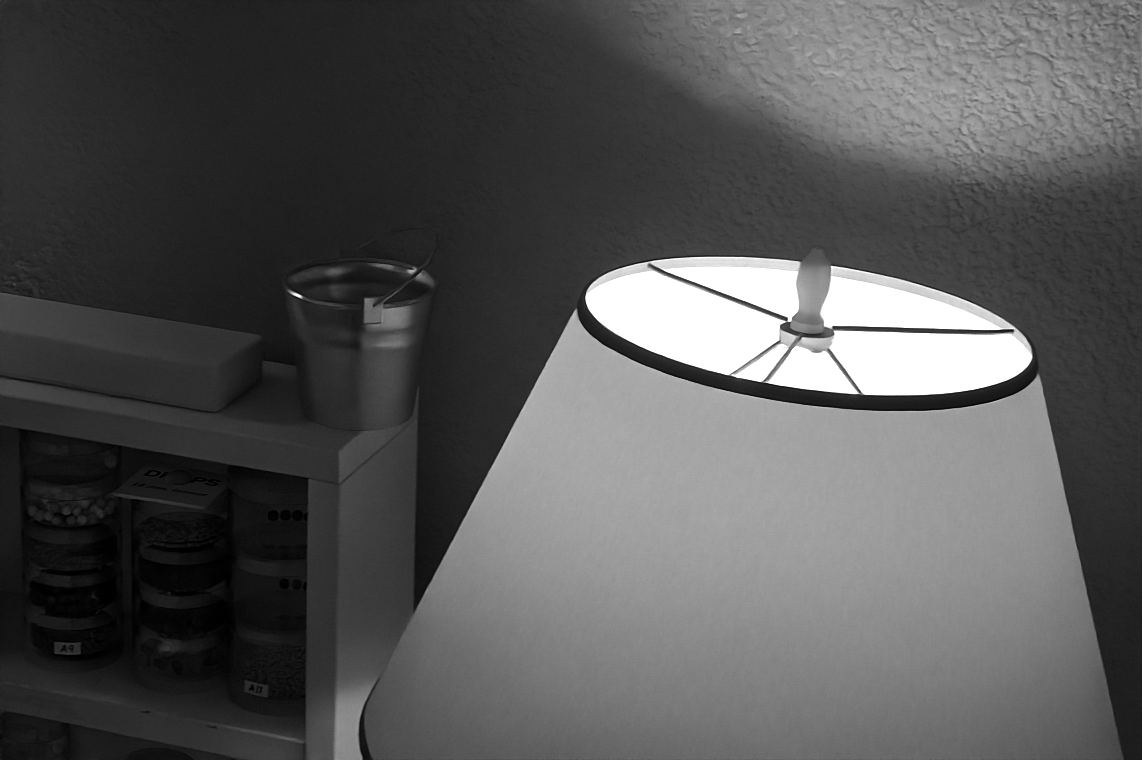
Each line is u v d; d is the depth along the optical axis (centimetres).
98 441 148.5
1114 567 145.8
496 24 147.7
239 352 149.2
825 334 128.4
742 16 143.3
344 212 153.9
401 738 128.1
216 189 156.0
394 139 151.6
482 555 127.2
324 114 152.5
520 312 152.3
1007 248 142.5
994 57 139.8
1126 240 140.4
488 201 150.9
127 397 149.6
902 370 140.0
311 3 150.7
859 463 119.2
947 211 142.9
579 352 125.7
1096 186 140.1
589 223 149.4
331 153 153.0
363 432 146.7
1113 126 138.9
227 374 148.1
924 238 143.7
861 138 143.2
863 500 119.2
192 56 154.0
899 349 139.4
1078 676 126.3
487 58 148.4
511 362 153.4
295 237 155.3
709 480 119.6
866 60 141.9
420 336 146.3
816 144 144.1
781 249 146.4
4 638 160.4
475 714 124.2
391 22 149.6
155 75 155.0
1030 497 124.0
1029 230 141.9
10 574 166.0
